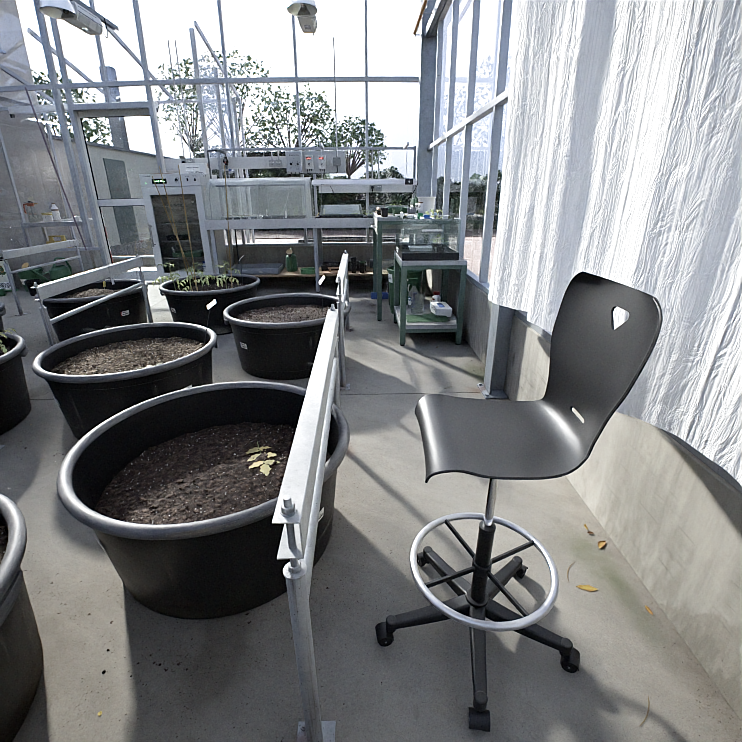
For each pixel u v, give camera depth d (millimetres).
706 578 965
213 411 1626
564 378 898
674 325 843
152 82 4661
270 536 1050
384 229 3566
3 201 7282
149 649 1033
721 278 756
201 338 2341
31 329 3648
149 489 1274
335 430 1396
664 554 1109
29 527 1421
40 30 4420
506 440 852
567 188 1239
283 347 2468
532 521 1449
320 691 946
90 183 5096
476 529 1418
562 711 899
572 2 1119
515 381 2214
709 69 704
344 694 940
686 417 847
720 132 711
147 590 1067
